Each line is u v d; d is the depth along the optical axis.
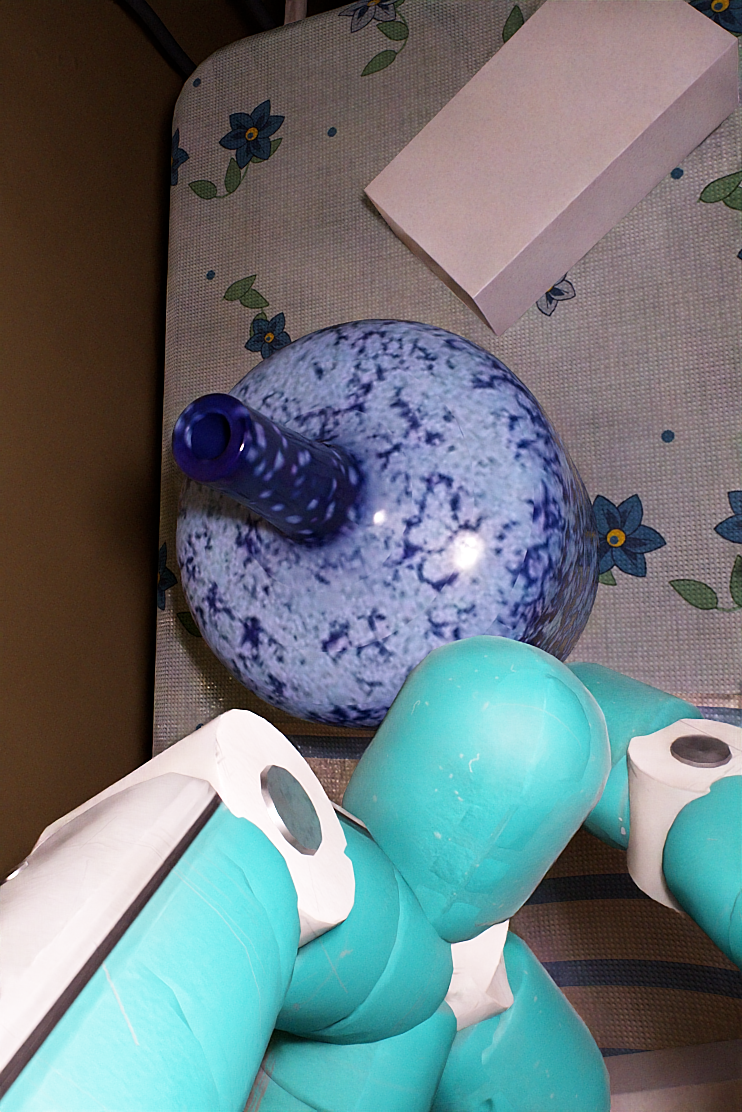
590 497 0.268
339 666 0.197
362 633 0.195
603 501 0.266
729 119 0.271
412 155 0.275
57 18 0.425
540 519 0.193
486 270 0.259
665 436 0.263
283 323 0.317
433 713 0.080
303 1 0.361
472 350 0.207
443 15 0.314
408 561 0.192
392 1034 0.081
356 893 0.073
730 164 0.269
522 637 0.198
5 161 0.386
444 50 0.311
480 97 0.269
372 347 0.208
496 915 0.083
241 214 0.332
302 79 0.332
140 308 0.469
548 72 0.263
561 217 0.256
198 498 0.218
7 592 0.368
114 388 0.444
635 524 0.262
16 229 0.389
